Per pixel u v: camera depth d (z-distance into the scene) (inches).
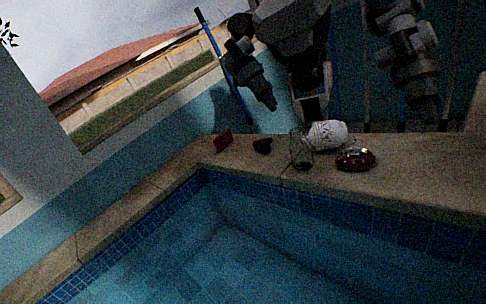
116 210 40.34
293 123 71.21
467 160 12.30
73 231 41.83
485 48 33.97
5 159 34.07
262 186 28.01
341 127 19.44
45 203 38.42
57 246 40.82
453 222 11.14
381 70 50.17
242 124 58.43
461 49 36.62
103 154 41.90
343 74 58.51
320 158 21.45
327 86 29.58
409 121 50.50
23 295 30.99
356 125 62.07
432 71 15.96
